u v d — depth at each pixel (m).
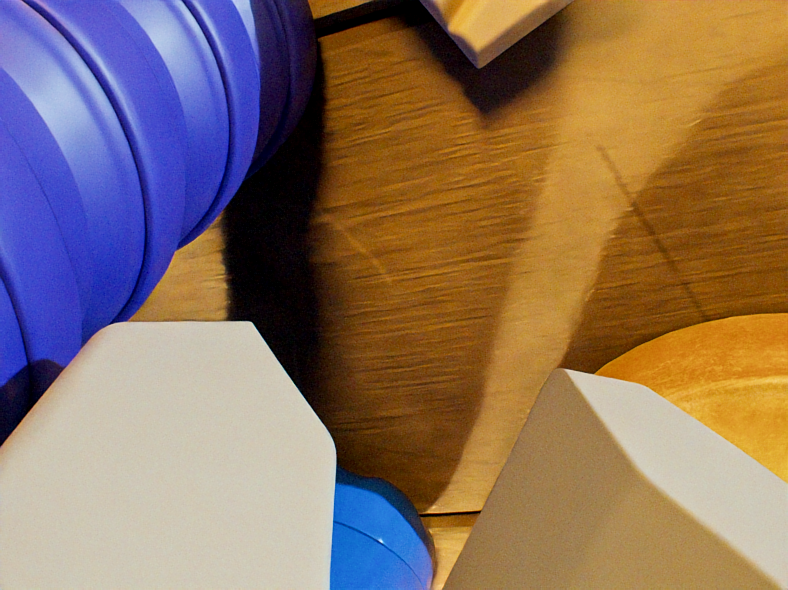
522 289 0.189
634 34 0.148
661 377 0.171
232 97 0.123
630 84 0.154
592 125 0.161
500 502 0.096
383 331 0.206
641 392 0.086
